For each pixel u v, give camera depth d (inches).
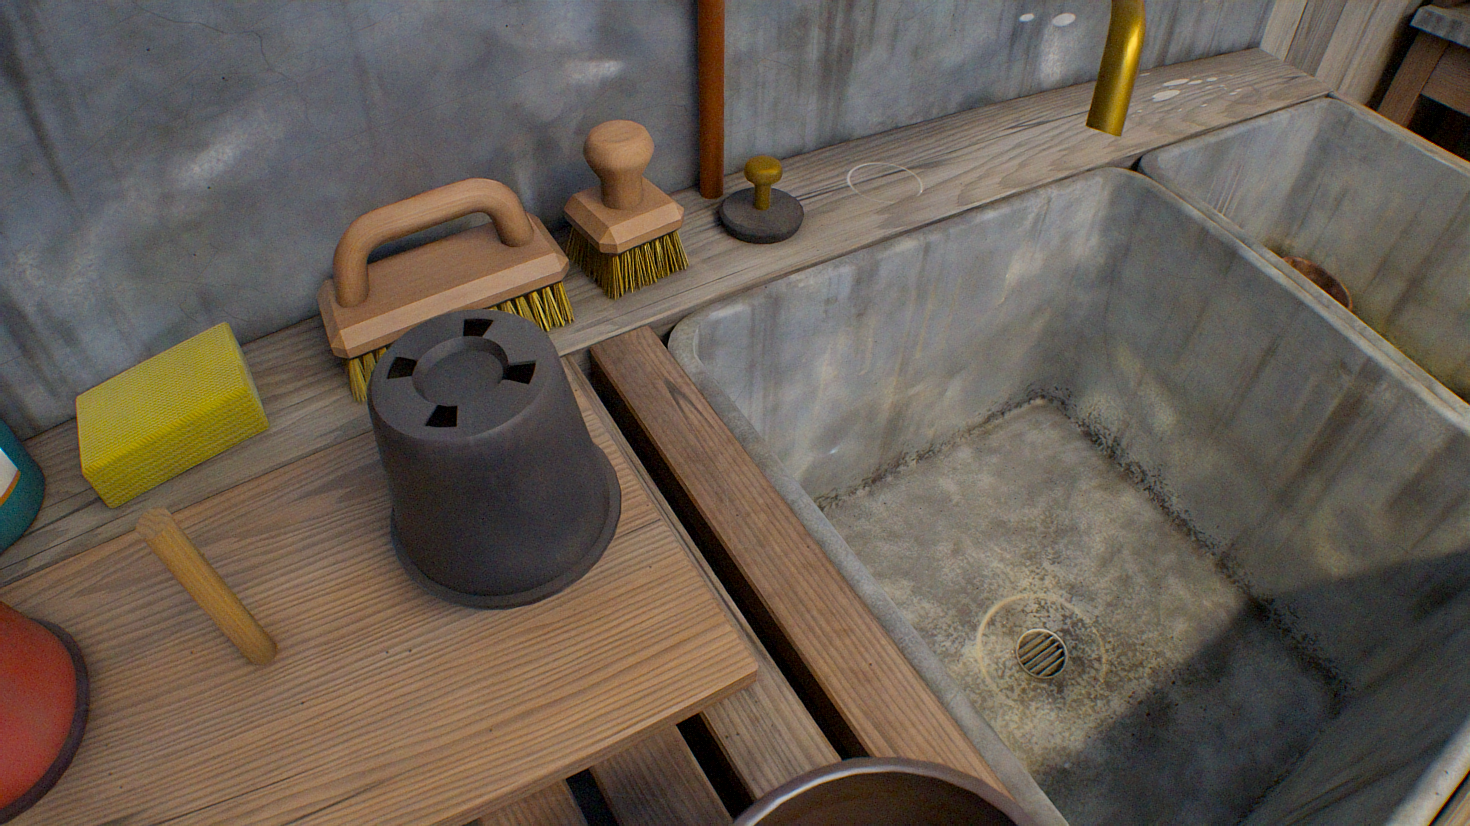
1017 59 23.84
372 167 16.33
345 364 16.38
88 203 13.26
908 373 23.31
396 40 14.78
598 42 17.07
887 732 11.45
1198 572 23.96
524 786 10.51
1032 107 24.71
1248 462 21.74
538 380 10.04
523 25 15.94
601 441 14.56
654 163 20.04
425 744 10.76
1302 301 18.38
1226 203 27.67
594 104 18.09
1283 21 33.14
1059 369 27.94
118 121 12.67
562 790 10.92
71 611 11.88
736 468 14.87
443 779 10.41
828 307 19.43
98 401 14.45
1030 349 26.41
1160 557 24.44
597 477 11.75
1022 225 21.35
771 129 21.13
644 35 17.50
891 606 12.89
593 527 11.63
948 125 23.62
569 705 11.22
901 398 24.04
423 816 10.03
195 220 14.85
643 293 18.21
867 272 19.30
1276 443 20.56
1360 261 29.14
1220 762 19.58
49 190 12.63
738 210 19.60
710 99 18.70
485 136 17.25
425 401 9.83
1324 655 20.69
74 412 15.74
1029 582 24.08
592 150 16.35
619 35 17.20
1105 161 22.55
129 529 13.86
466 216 18.35
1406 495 16.97
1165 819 18.67
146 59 12.28
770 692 11.95
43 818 9.39
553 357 10.35
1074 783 19.67
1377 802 10.62
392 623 12.07
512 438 9.67
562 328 17.46
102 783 9.87
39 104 11.60
